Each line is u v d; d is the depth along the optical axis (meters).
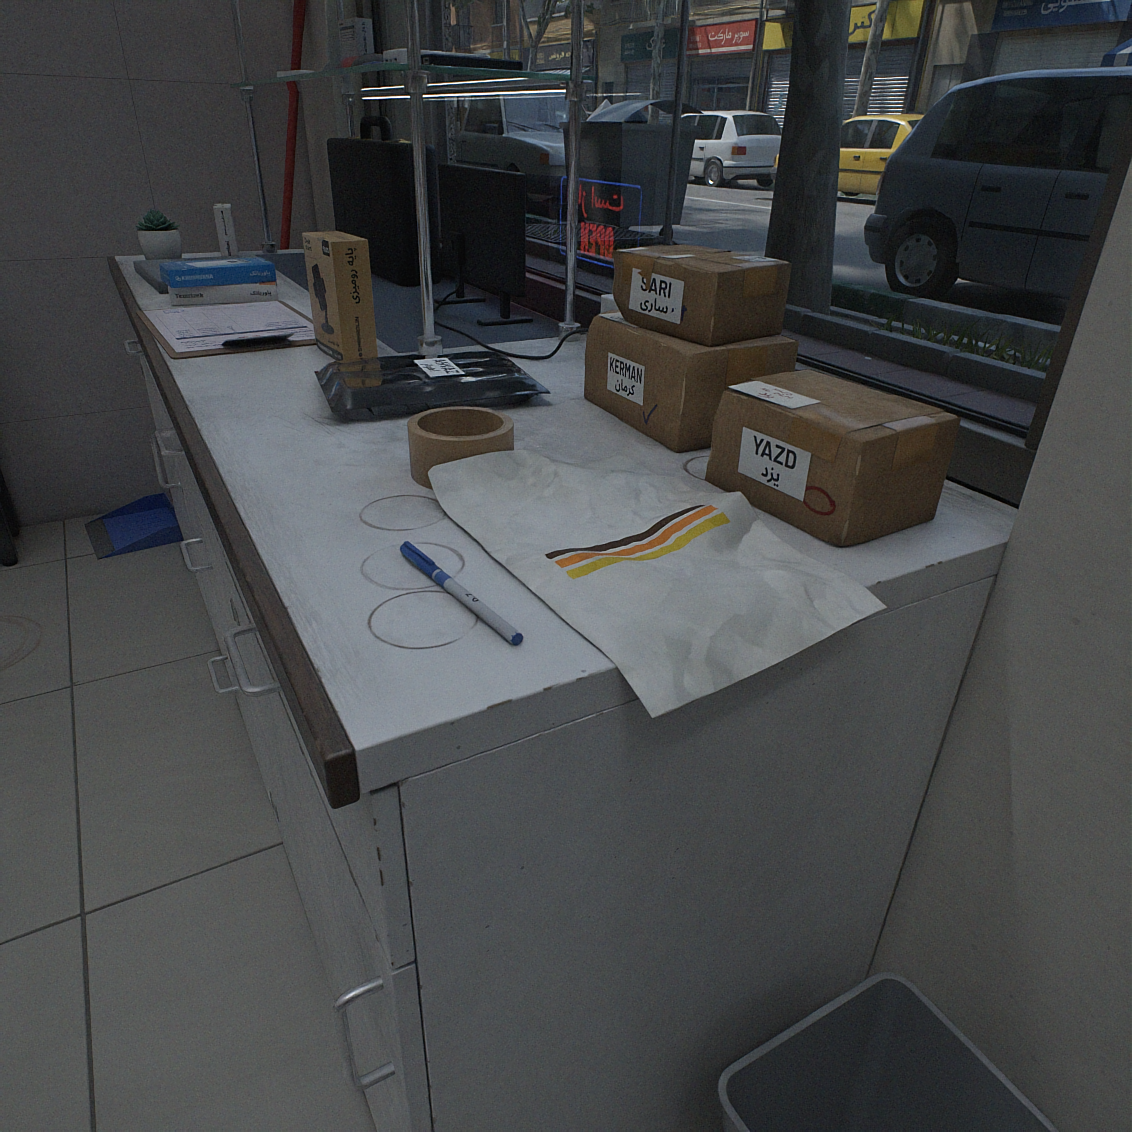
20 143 1.858
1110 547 0.572
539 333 1.236
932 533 0.650
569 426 0.857
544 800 0.497
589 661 0.481
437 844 0.466
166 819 1.302
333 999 1.044
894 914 0.842
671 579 0.553
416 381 0.882
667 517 0.632
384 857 0.452
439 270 1.575
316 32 1.874
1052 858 0.666
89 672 1.639
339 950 0.761
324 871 0.722
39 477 2.171
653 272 0.791
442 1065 0.566
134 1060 0.971
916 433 0.605
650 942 0.635
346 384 0.860
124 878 1.200
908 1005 0.760
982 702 0.692
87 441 2.190
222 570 1.039
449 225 1.381
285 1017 1.022
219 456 0.754
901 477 0.619
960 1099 0.723
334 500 0.674
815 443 0.612
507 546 0.601
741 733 0.572
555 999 0.602
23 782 1.366
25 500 2.178
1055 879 0.668
